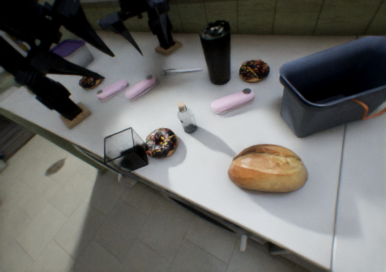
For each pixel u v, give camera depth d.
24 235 1.419
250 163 0.331
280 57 0.595
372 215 0.307
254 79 0.537
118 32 0.407
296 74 0.378
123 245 1.208
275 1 0.596
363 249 0.286
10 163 1.943
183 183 0.417
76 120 0.624
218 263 1.035
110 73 0.789
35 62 0.238
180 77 0.655
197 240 1.126
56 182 1.652
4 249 1.391
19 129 2.279
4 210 1.602
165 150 0.448
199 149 0.460
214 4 0.691
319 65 0.373
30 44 0.248
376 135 0.381
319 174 0.361
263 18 0.652
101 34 1.085
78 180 1.608
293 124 0.407
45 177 1.717
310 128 0.383
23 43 0.916
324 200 0.334
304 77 0.387
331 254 0.291
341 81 0.420
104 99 0.671
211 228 1.147
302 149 0.399
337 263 0.283
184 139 0.489
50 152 1.905
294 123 0.400
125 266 1.134
